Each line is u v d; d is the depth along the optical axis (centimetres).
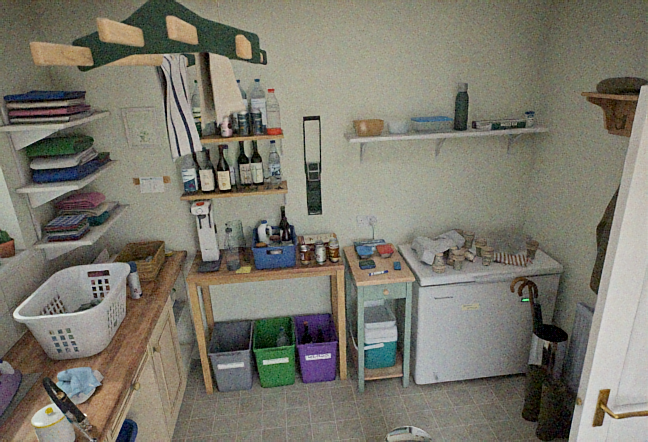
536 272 271.9
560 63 270.7
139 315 225.1
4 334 199.9
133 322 219.0
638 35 212.6
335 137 288.8
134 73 262.2
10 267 207.6
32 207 226.0
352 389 297.8
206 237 278.3
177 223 297.1
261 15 259.0
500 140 302.0
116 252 299.4
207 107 105.4
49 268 241.1
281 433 264.3
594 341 133.7
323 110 282.0
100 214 250.6
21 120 213.4
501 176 311.3
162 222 295.7
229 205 296.8
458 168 305.7
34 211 230.8
